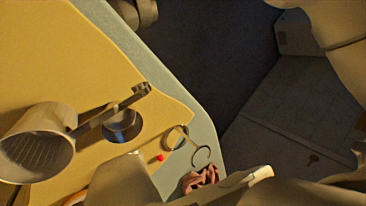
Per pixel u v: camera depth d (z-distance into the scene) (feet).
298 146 4.682
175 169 1.267
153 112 0.970
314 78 5.640
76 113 0.708
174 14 3.696
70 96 0.695
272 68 7.052
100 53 0.707
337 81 5.129
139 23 1.299
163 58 3.894
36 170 0.512
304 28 5.206
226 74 5.454
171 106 1.035
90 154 0.829
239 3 4.752
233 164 5.487
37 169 0.516
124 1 1.169
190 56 4.341
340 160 3.934
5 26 0.525
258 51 6.107
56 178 0.770
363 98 0.331
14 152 0.514
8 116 0.599
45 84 0.633
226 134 6.389
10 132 0.430
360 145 0.388
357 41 0.288
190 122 1.192
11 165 0.476
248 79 6.328
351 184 0.206
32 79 0.606
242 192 0.283
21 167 0.496
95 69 0.717
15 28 0.539
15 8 0.524
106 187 0.242
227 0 4.456
